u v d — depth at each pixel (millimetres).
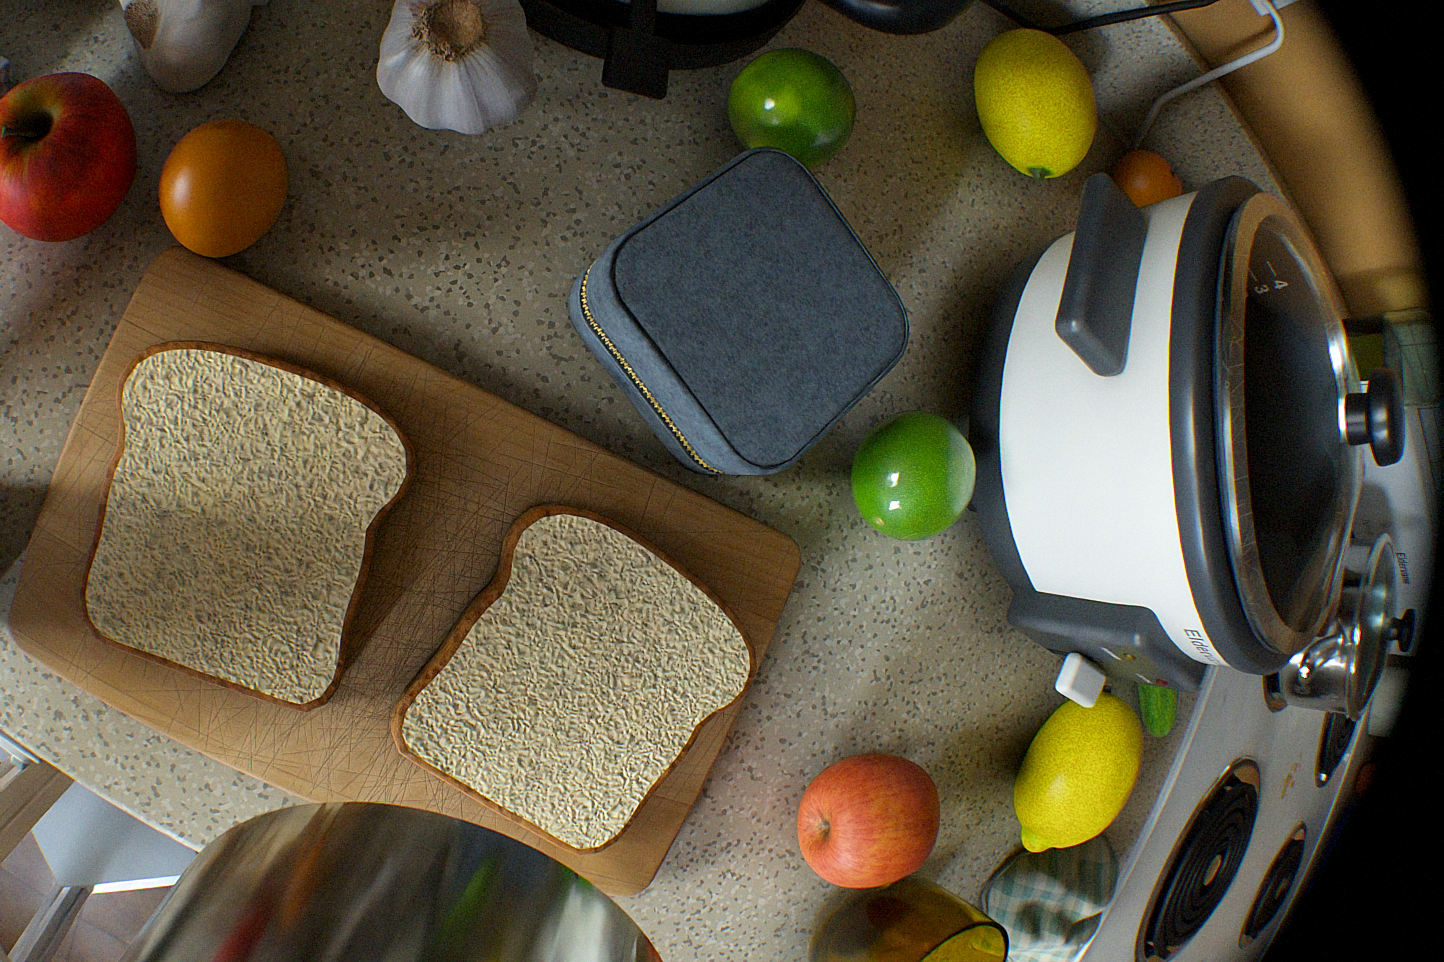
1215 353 205
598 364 303
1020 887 342
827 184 338
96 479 235
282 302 256
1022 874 345
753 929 311
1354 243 329
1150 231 250
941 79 366
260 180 229
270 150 232
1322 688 399
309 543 243
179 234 229
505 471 275
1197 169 388
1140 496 233
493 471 274
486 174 295
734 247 265
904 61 359
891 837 262
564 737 263
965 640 348
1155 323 229
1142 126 383
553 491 280
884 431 300
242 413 239
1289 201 345
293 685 239
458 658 255
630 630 271
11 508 237
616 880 278
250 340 253
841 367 274
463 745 253
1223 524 212
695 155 320
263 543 239
